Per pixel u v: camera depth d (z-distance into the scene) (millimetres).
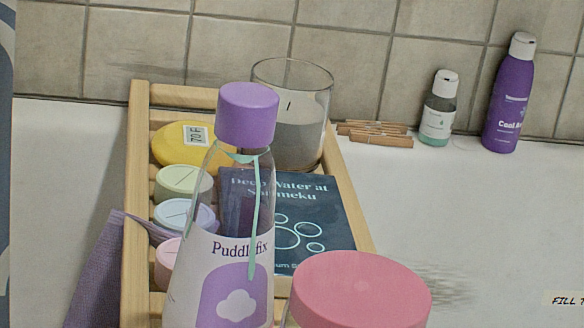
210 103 1084
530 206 1181
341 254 622
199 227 636
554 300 1226
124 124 1075
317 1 1095
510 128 1148
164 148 935
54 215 1077
